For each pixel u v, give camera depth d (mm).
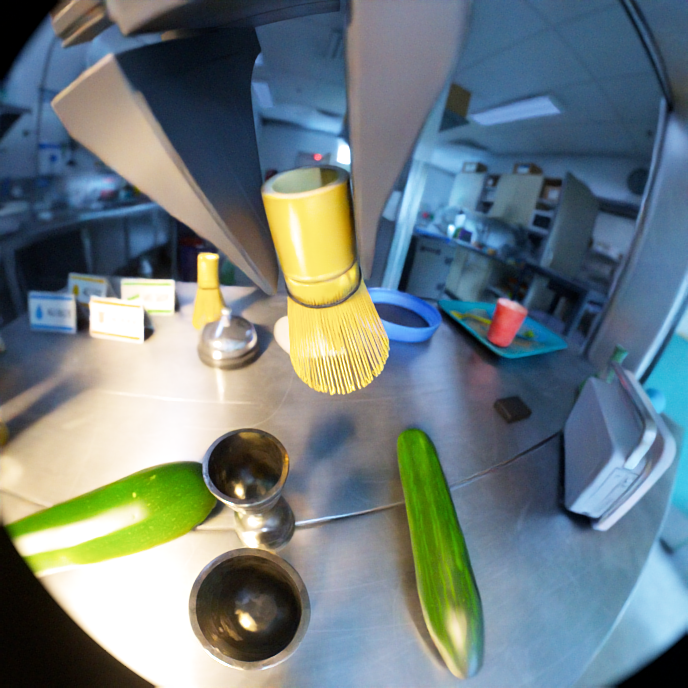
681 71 191
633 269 456
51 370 127
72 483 72
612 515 126
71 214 648
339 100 2957
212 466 86
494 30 1030
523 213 2873
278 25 1275
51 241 586
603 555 113
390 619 83
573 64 1023
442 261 1892
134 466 114
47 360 131
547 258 2107
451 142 3871
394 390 304
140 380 185
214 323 253
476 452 232
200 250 1979
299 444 197
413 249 1817
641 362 413
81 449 96
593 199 2039
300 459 183
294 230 67
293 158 4884
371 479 183
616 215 3299
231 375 246
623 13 458
